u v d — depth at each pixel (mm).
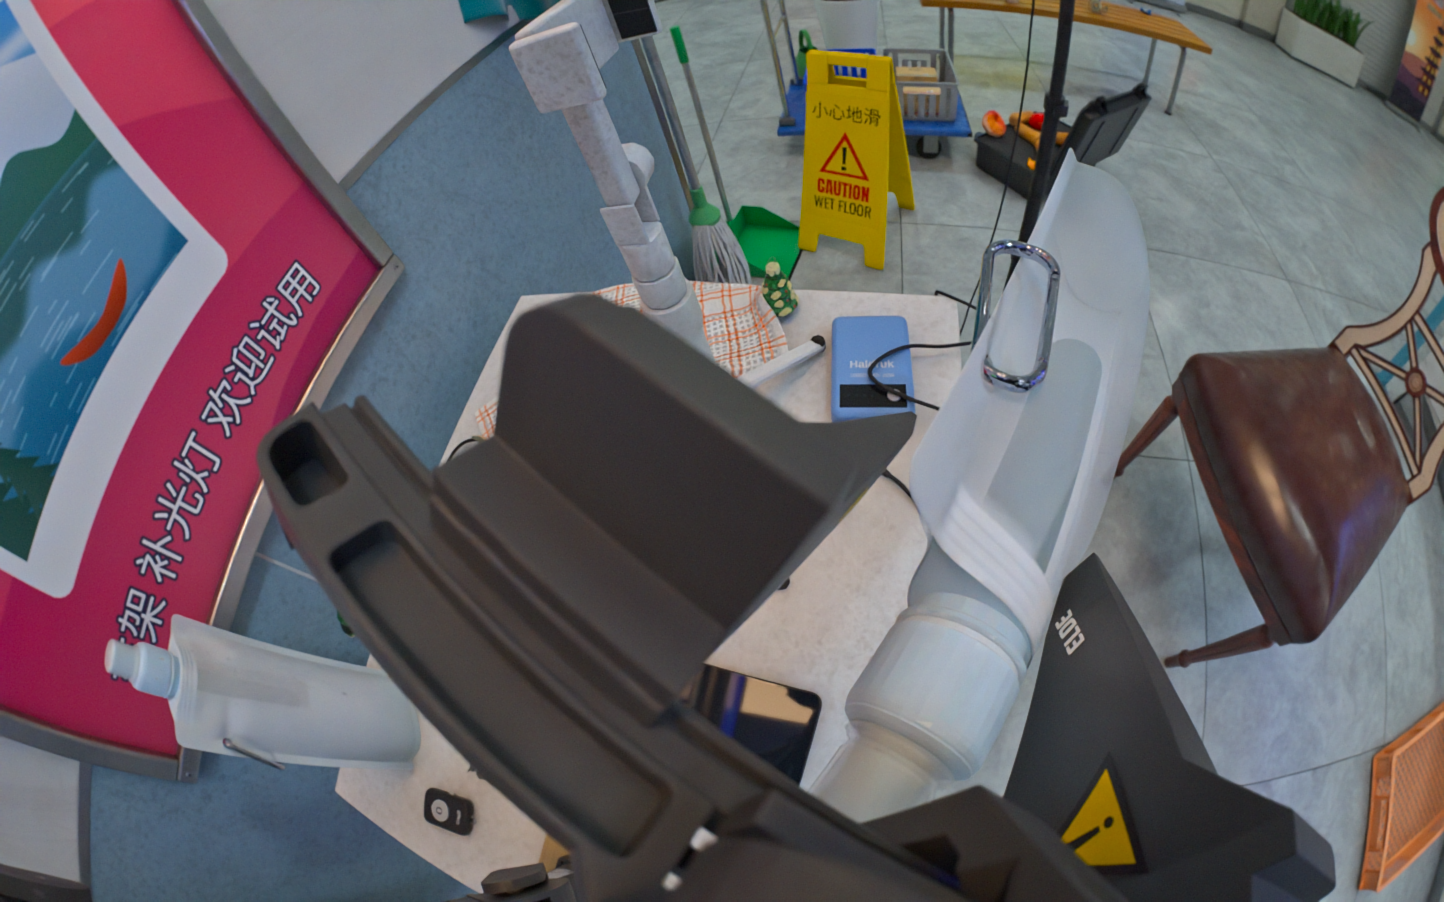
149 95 172
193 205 241
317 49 306
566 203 742
